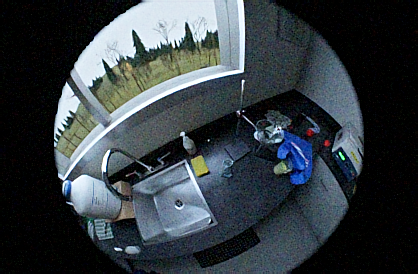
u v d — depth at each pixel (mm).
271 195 371
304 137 515
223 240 286
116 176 463
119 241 235
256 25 206
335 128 464
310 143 474
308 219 579
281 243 582
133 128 358
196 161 510
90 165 299
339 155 295
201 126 577
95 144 254
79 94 134
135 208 400
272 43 301
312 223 499
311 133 462
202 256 662
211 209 384
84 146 268
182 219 533
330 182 348
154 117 384
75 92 113
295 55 406
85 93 161
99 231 226
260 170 458
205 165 492
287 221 751
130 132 361
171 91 333
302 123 591
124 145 384
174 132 512
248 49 301
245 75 432
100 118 268
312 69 456
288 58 417
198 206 584
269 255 520
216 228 326
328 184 367
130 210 362
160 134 470
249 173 460
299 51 376
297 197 775
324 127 523
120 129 302
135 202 432
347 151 230
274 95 708
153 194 655
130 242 252
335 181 299
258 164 479
